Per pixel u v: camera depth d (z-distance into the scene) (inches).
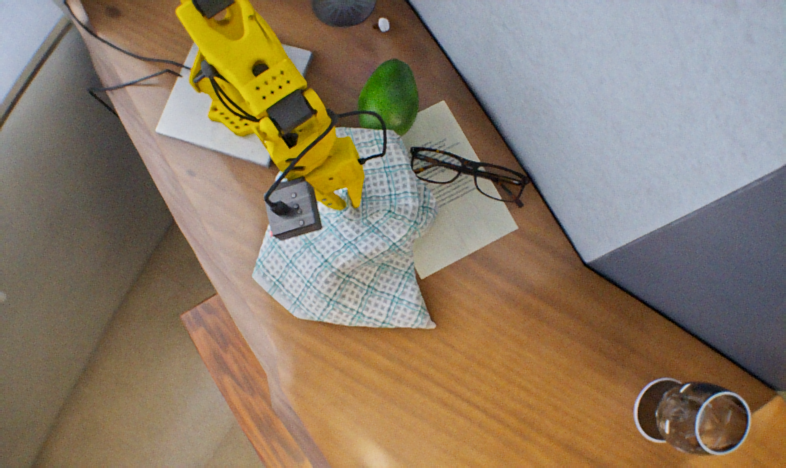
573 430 29.54
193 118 30.92
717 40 12.98
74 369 64.25
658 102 16.95
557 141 25.64
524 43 23.00
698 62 14.15
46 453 65.20
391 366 29.96
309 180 24.81
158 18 32.39
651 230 21.97
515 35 23.30
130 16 32.43
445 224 30.84
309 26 32.25
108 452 65.35
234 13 23.67
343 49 32.06
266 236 30.10
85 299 58.89
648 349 30.05
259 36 22.25
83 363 65.74
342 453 29.40
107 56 32.35
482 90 30.59
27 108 36.66
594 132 21.98
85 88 41.44
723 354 30.40
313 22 32.28
